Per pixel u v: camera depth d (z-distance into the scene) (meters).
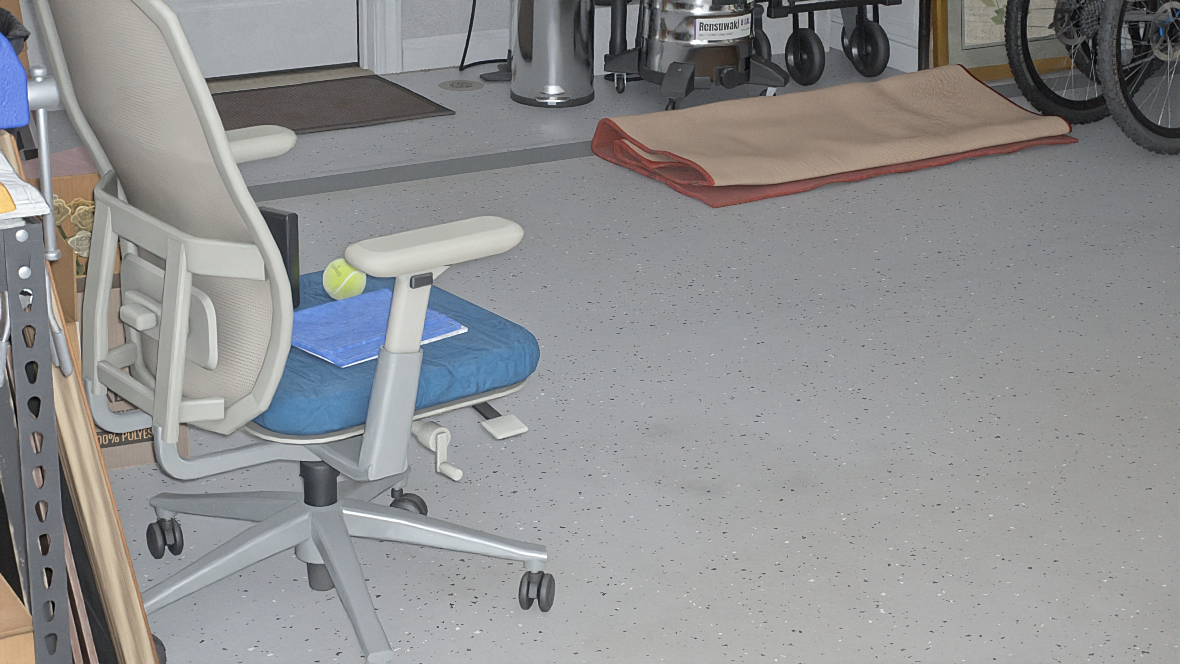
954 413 4.206
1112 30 5.732
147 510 3.728
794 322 4.676
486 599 3.439
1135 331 4.661
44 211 2.130
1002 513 3.778
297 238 3.263
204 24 6.510
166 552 3.577
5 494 2.650
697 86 6.328
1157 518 3.771
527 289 4.849
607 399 4.241
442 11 6.788
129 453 3.891
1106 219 5.426
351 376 3.039
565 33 6.312
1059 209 5.500
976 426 4.146
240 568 3.234
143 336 3.195
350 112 6.264
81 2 2.831
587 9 6.334
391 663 3.240
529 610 3.406
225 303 2.989
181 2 6.462
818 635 3.346
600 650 3.289
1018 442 4.076
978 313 4.751
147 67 2.797
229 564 3.220
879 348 4.535
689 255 5.098
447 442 3.188
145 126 2.874
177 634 3.314
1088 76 6.647
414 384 2.976
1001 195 5.609
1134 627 3.391
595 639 3.321
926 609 3.434
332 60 6.756
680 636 3.335
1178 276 5.015
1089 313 4.764
